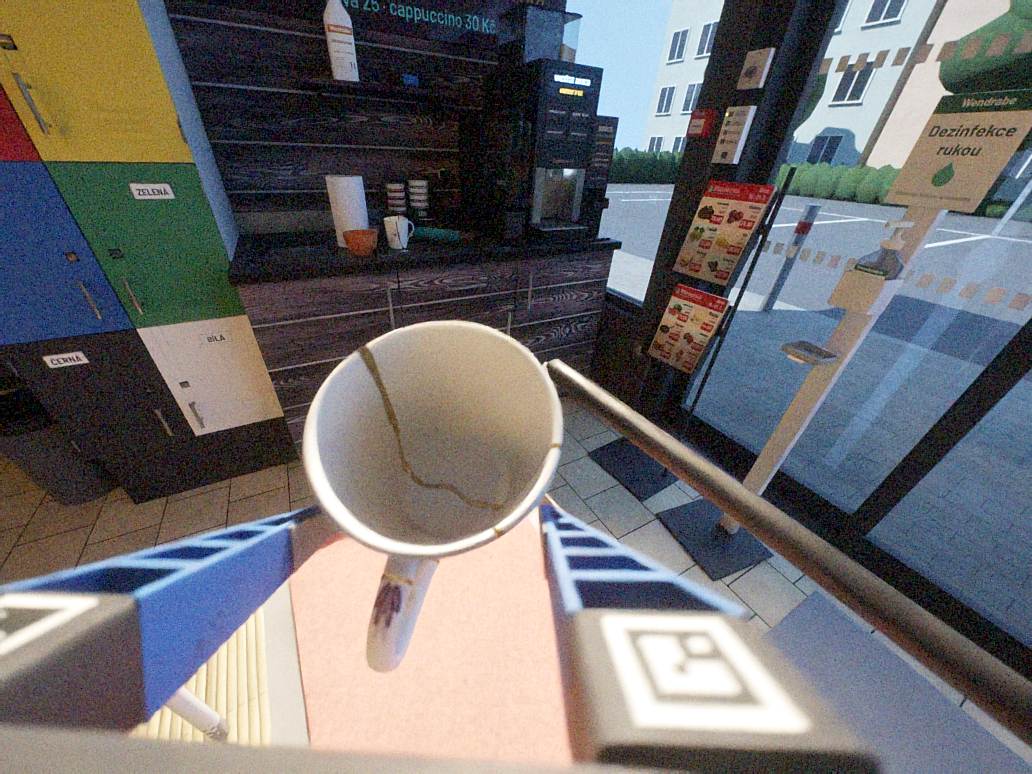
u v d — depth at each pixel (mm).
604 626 56
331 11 1212
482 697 270
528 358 138
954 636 195
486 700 269
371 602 324
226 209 1318
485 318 1557
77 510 1402
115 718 61
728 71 1293
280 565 104
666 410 2031
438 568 353
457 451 219
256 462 1580
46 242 938
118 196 956
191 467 1460
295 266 1132
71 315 1031
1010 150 671
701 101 1396
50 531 1323
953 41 942
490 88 1544
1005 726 179
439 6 1410
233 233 1337
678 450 316
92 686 58
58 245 951
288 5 1229
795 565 248
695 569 1297
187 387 1265
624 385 2124
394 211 1629
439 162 1696
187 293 1127
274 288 1134
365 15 1328
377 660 110
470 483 210
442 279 1377
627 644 52
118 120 891
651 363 1912
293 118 1385
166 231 1035
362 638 300
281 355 1246
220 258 1124
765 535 260
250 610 92
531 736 253
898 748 906
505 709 265
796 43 1171
